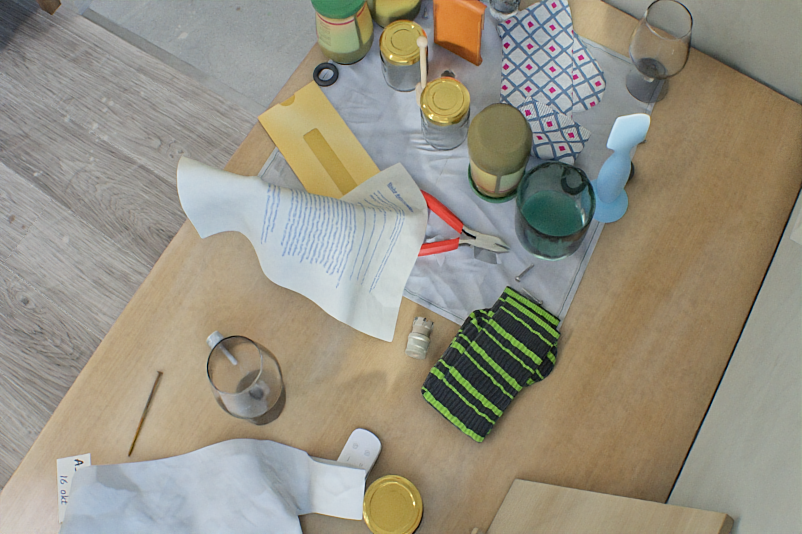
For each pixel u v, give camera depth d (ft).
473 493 2.598
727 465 2.022
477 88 3.135
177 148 6.445
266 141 3.083
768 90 3.106
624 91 3.115
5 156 6.483
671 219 2.919
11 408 5.716
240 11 6.914
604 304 2.811
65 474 2.649
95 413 2.724
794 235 2.231
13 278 6.086
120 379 2.765
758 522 1.527
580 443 2.644
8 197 6.343
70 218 6.254
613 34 3.216
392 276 2.804
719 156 3.006
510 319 2.743
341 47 3.053
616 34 3.216
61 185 6.363
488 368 2.664
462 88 2.898
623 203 2.921
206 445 2.676
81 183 6.363
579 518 2.121
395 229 2.743
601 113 3.081
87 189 6.341
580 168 2.999
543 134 3.020
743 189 2.954
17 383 5.783
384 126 3.086
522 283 2.845
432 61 3.187
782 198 2.937
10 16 7.017
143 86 6.674
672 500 2.505
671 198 2.949
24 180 6.394
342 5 2.894
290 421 2.698
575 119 3.072
